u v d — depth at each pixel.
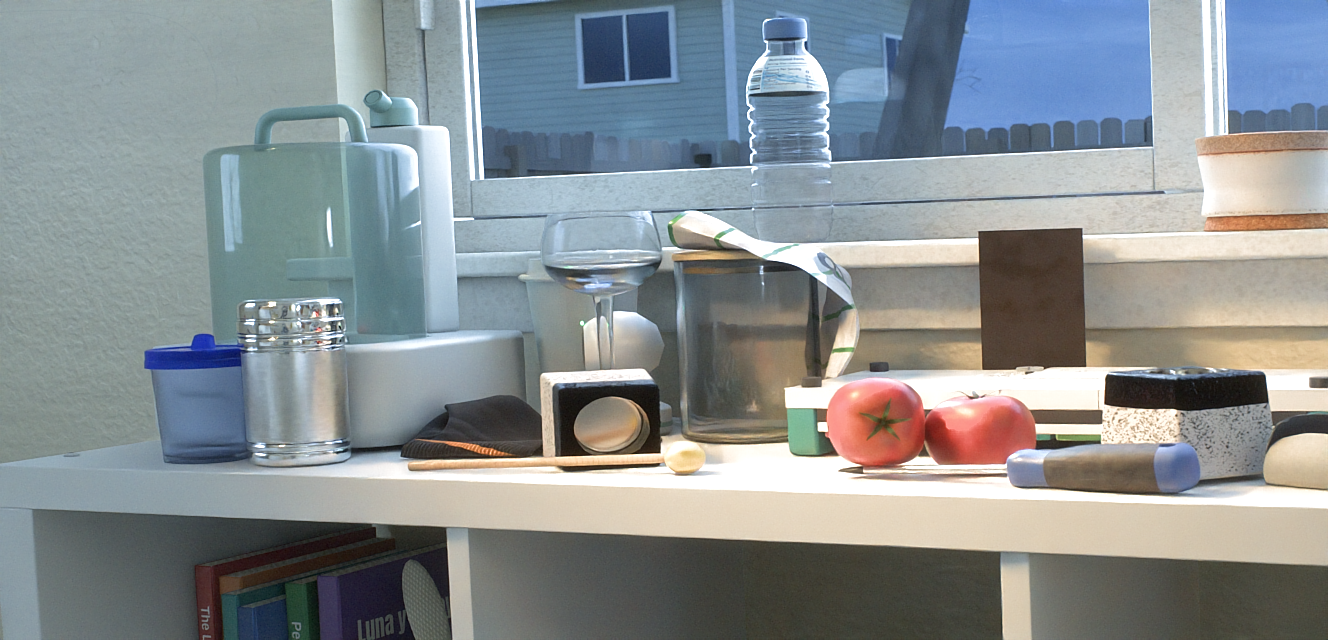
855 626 1.567
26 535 1.395
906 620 1.548
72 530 1.425
